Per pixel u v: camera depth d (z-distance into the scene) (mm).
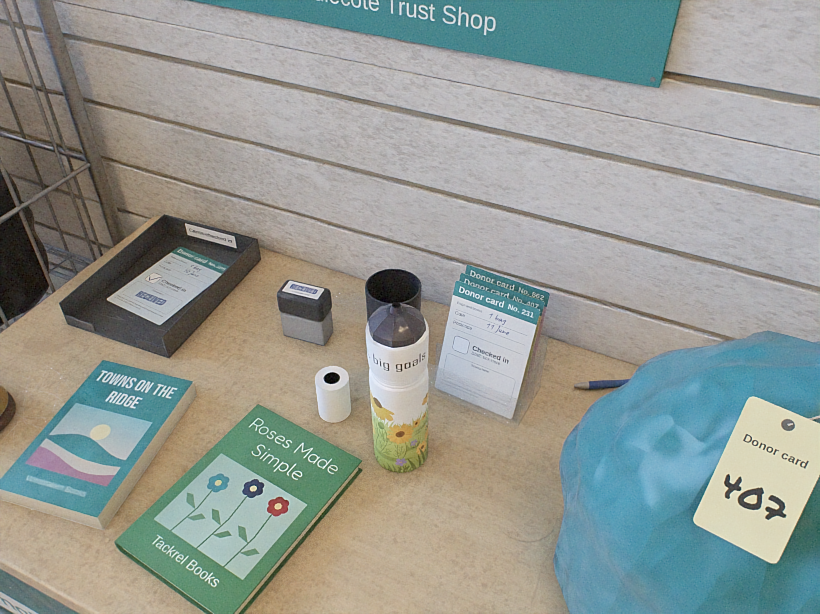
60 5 1017
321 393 841
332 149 957
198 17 923
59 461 798
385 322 693
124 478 782
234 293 1051
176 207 1174
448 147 875
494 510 780
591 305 923
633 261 857
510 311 823
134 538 733
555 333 978
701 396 521
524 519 772
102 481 779
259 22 887
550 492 797
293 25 868
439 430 862
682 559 514
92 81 1082
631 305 896
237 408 887
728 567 497
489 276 850
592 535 596
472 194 901
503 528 764
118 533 759
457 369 882
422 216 958
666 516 515
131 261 1086
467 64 799
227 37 922
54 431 830
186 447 843
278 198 1057
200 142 1059
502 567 731
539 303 815
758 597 498
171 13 939
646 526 528
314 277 1078
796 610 491
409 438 778
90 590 712
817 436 459
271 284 1066
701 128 728
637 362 946
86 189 1254
